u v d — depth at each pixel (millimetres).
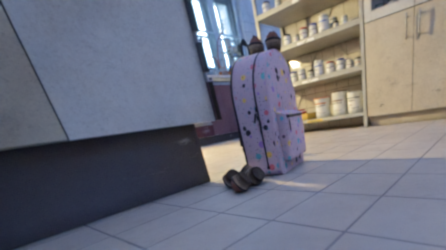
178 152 988
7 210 650
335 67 2609
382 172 821
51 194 712
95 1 694
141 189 897
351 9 2493
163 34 841
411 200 564
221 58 4434
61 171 723
